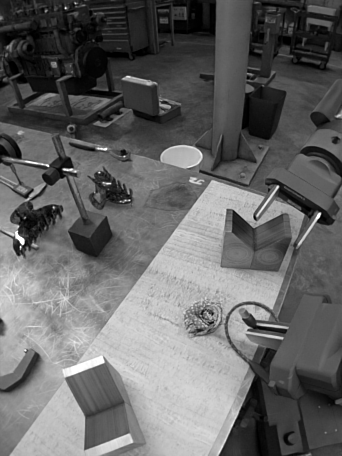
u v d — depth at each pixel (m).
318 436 0.822
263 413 0.890
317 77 3.724
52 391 0.343
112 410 0.281
